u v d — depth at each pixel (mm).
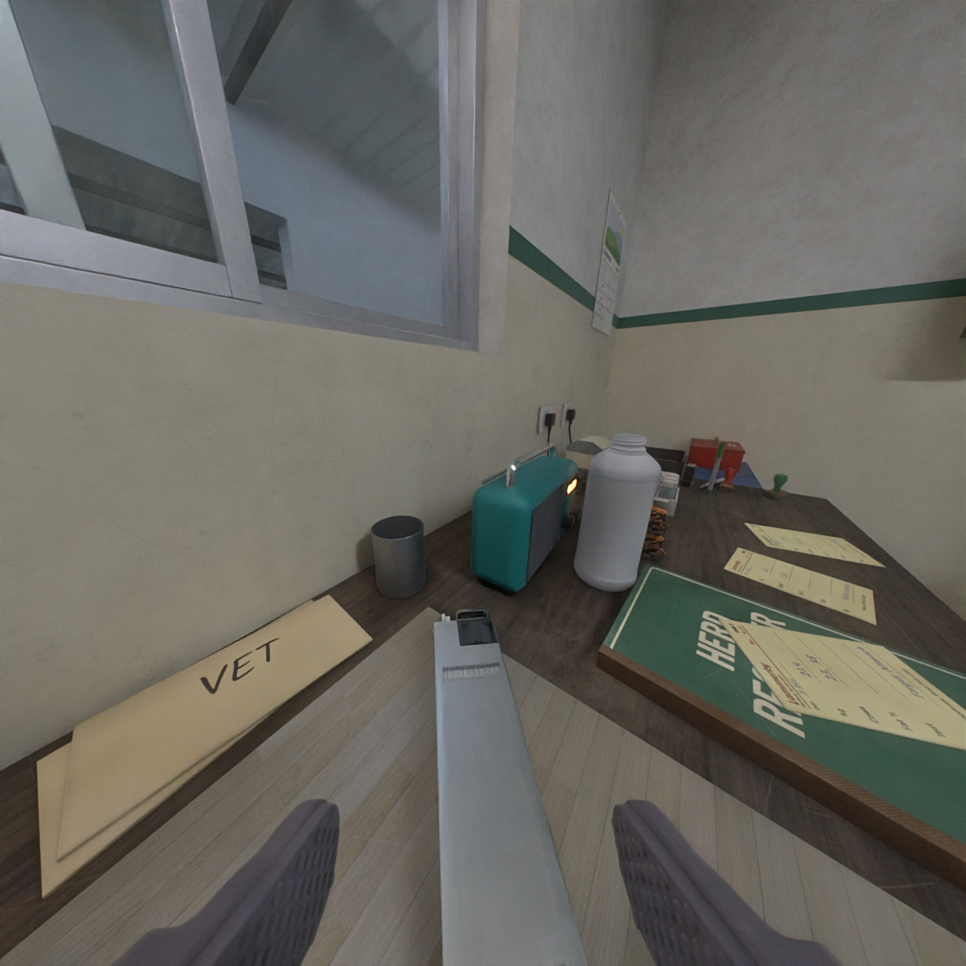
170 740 237
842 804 199
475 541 404
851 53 892
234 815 200
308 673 293
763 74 997
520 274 660
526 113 564
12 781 217
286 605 381
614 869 179
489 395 659
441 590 420
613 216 1052
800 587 429
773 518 653
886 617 376
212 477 294
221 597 321
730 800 209
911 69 843
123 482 247
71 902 166
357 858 182
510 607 389
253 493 325
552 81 610
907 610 388
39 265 234
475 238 622
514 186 580
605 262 1083
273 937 58
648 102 1121
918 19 820
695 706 250
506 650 326
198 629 310
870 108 895
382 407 438
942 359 925
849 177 946
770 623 337
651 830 70
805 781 210
